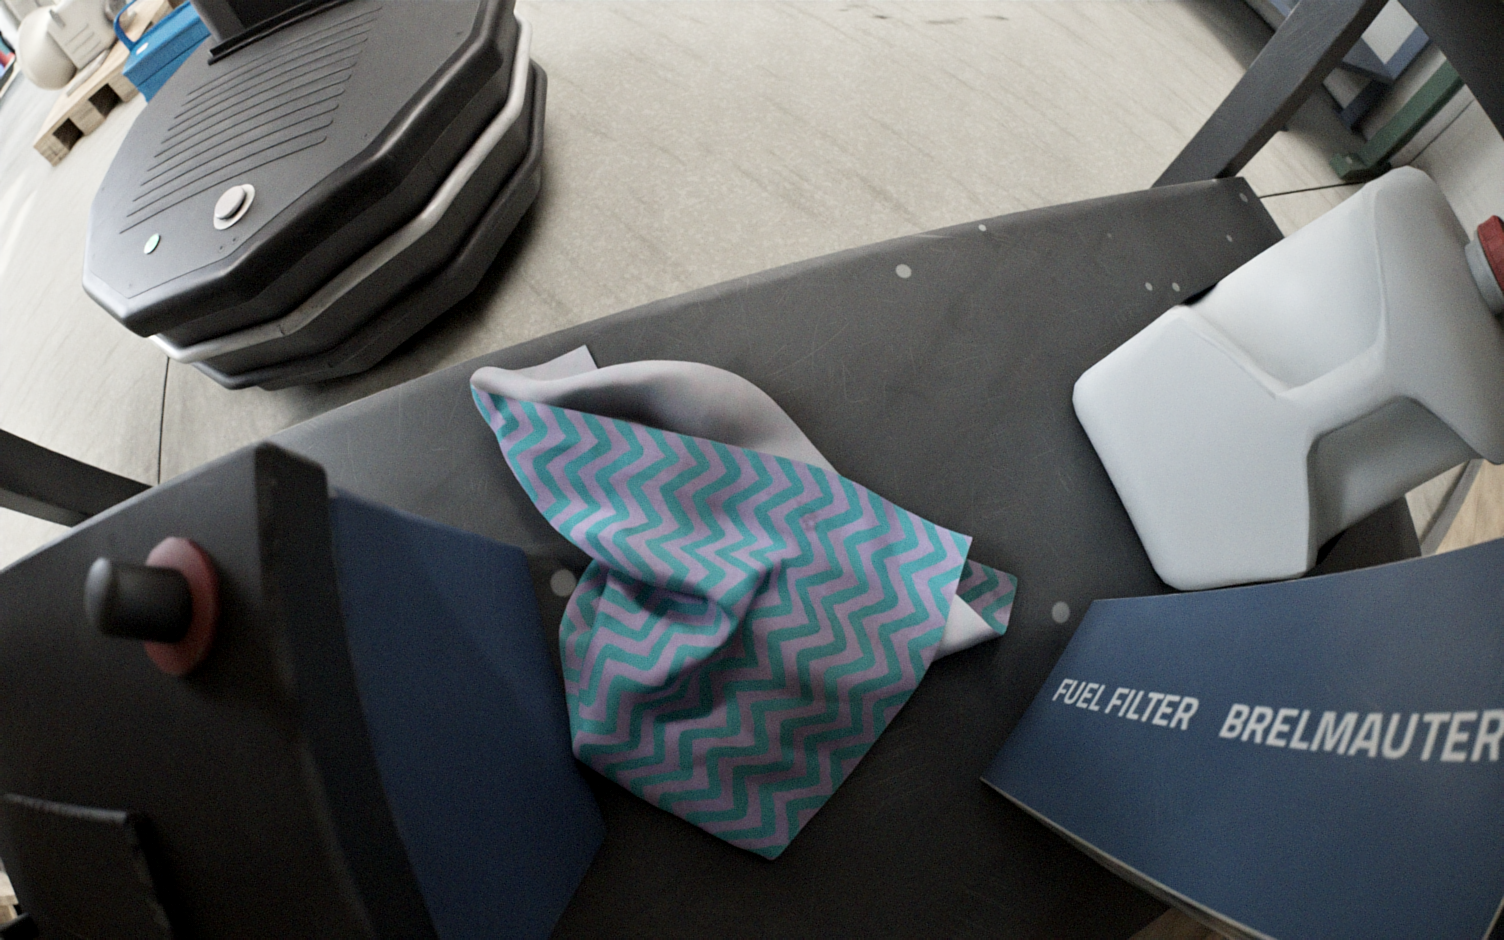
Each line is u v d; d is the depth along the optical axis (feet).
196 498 0.325
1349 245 0.499
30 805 0.176
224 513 0.323
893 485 1.006
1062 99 2.440
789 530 0.964
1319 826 0.249
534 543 0.959
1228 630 0.548
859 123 2.286
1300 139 2.618
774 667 0.835
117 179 1.205
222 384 1.491
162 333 1.175
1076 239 1.211
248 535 0.319
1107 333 1.126
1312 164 2.533
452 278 1.640
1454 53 0.421
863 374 1.077
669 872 0.778
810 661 0.838
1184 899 0.326
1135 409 0.866
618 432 0.940
